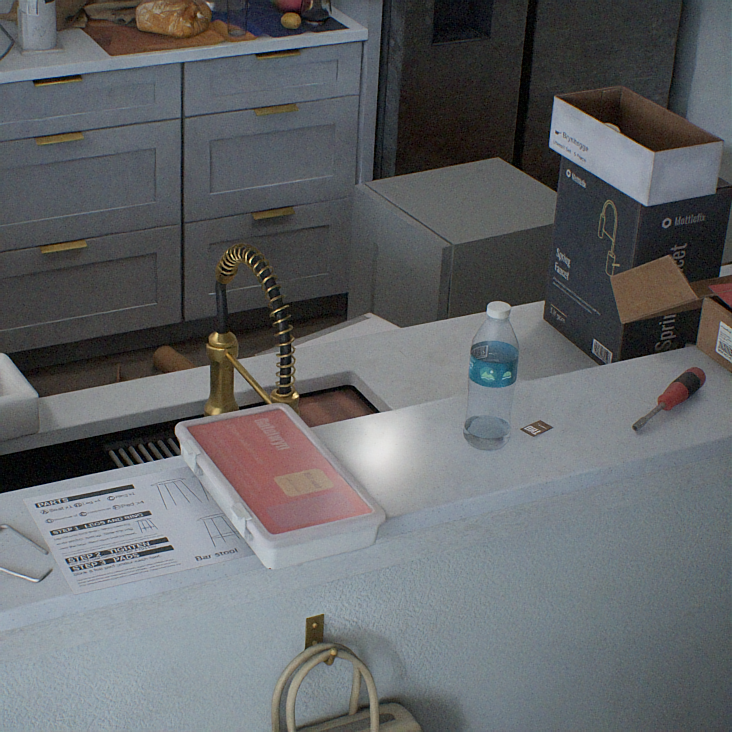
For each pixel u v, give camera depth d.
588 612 2.490
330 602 2.259
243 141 4.733
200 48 4.522
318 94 4.760
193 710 2.242
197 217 4.773
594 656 2.540
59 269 4.669
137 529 2.141
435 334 3.173
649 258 2.951
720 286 2.601
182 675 2.206
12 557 2.081
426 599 2.334
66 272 4.682
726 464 2.446
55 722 2.150
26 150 4.460
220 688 2.245
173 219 4.743
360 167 4.913
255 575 2.159
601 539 2.430
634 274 2.688
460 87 4.798
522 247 4.190
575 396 2.471
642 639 2.570
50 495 2.199
